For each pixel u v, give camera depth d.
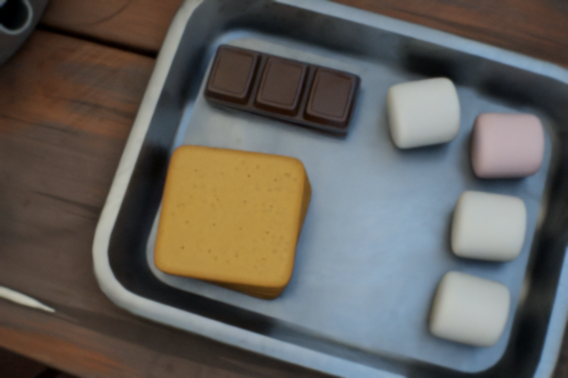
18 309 0.372
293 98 0.375
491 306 0.332
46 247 0.379
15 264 0.377
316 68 0.382
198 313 0.343
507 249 0.343
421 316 0.361
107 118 0.394
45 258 0.378
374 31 0.373
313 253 0.370
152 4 0.410
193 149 0.363
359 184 0.378
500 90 0.381
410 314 0.362
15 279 0.375
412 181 0.377
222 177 0.358
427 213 0.373
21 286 0.374
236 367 0.362
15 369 0.817
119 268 0.352
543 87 0.369
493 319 0.331
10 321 0.370
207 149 0.362
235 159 0.360
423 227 0.372
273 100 0.375
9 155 0.391
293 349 0.334
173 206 0.356
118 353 0.365
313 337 0.358
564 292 0.336
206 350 0.364
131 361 0.364
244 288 0.356
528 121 0.355
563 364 0.358
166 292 0.365
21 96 0.399
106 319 0.369
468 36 0.400
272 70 0.379
